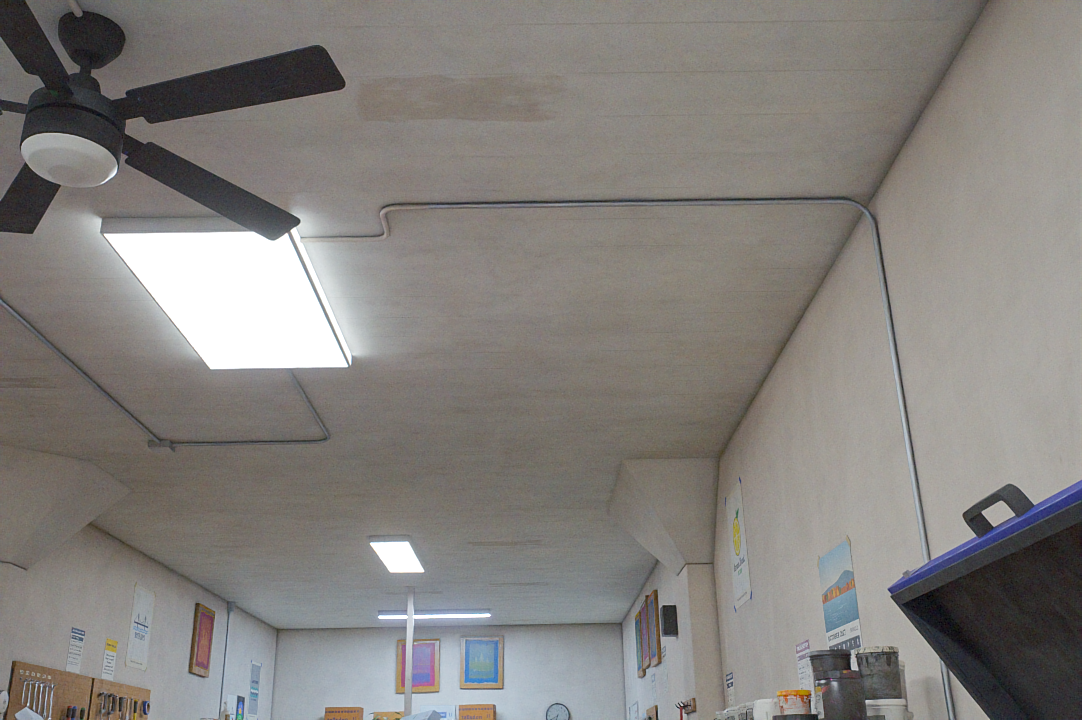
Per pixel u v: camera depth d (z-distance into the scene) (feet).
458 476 20.541
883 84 8.987
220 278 11.843
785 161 10.099
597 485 21.393
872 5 8.051
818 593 13.024
